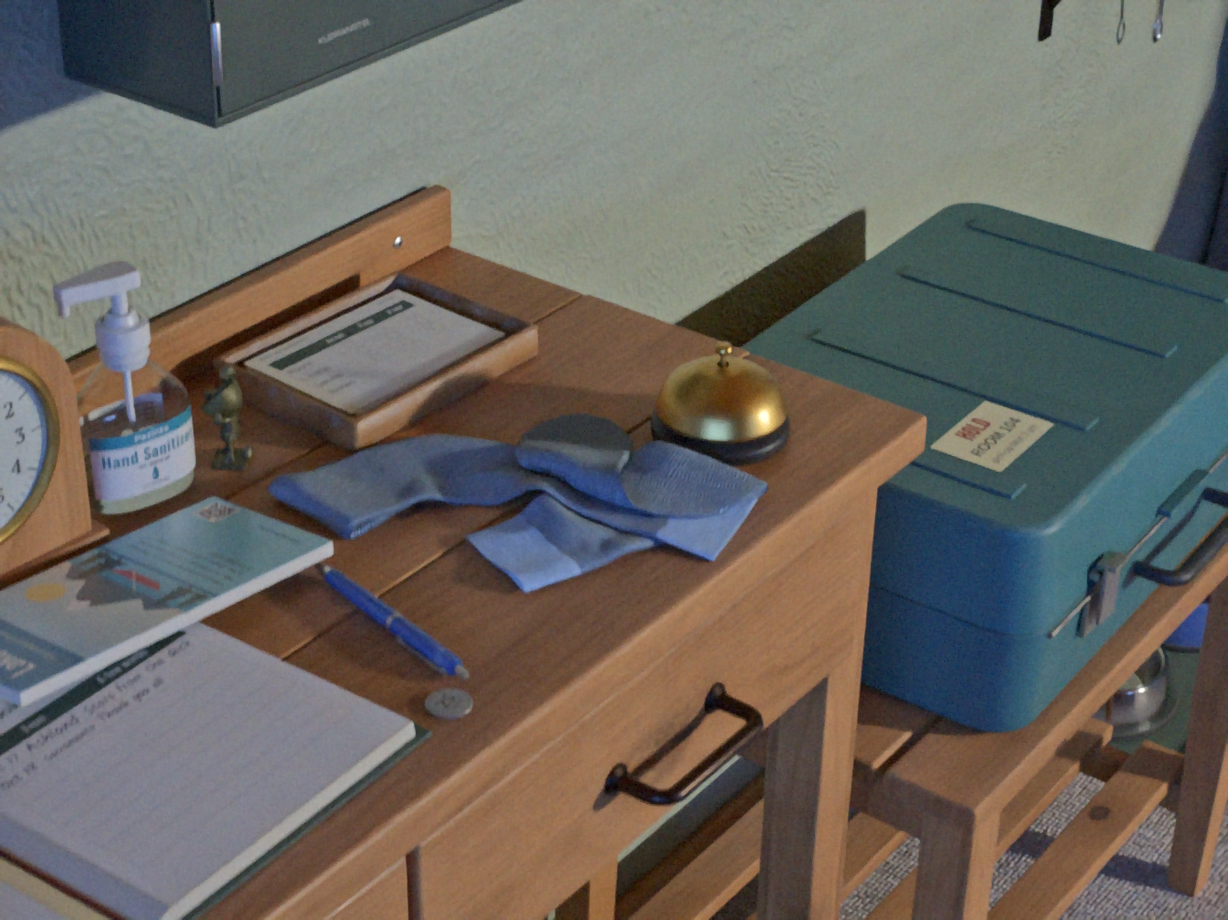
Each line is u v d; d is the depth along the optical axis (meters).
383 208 1.624
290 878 1.080
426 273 1.628
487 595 1.284
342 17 1.333
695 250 1.982
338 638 1.246
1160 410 1.824
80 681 1.187
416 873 1.160
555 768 1.234
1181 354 1.905
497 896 1.228
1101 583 1.771
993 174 2.419
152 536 1.305
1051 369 1.879
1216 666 2.221
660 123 1.874
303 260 1.542
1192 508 1.928
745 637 1.367
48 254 1.382
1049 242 2.080
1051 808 2.483
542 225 1.787
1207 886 2.378
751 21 1.937
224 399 1.353
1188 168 2.876
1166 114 2.759
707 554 1.318
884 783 1.738
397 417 1.431
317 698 1.178
